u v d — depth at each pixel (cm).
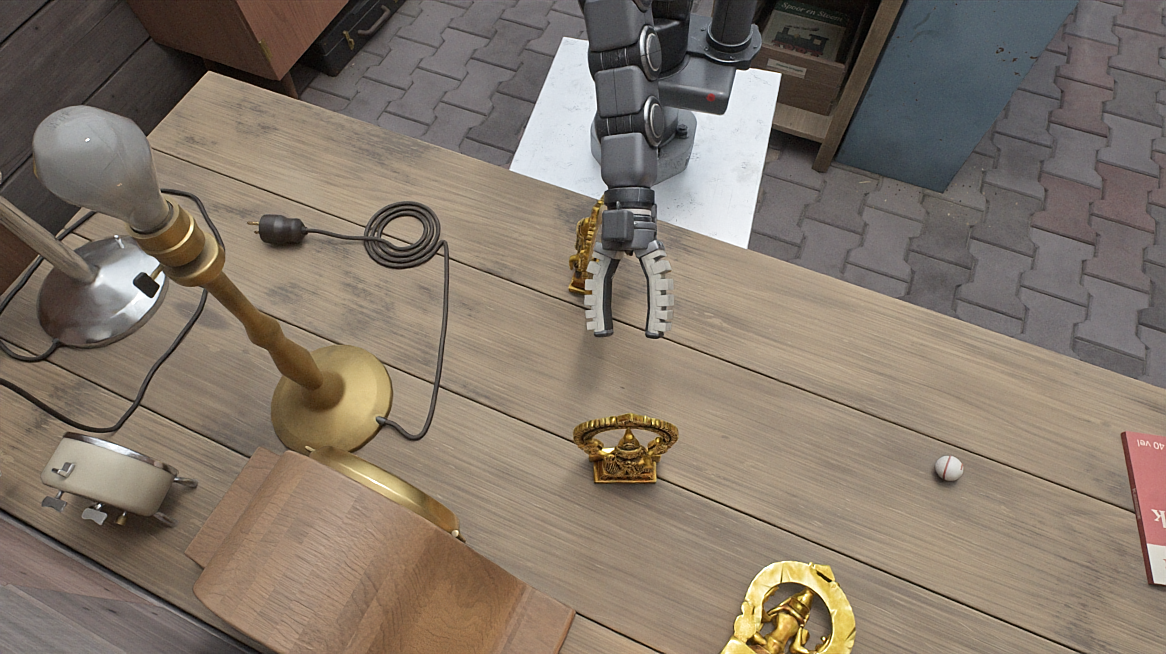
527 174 105.9
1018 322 164.5
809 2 196.1
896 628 60.6
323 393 67.4
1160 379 156.7
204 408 72.4
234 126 90.6
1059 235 176.0
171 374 74.4
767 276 77.5
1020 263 171.9
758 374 72.1
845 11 193.9
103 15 174.6
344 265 80.0
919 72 155.5
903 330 73.9
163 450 70.4
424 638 49.2
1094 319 164.2
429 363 73.9
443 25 218.9
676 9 81.5
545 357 73.8
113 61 181.5
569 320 75.8
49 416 72.6
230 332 76.5
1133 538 63.4
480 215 82.7
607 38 56.1
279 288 78.9
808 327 74.4
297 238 79.8
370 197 84.5
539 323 75.7
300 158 87.7
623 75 56.7
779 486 66.7
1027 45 140.4
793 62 170.6
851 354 72.8
